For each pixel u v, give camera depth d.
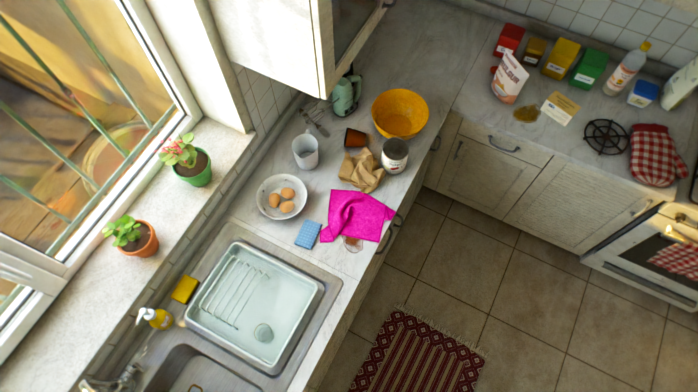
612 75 1.884
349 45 1.278
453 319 2.425
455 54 2.052
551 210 2.250
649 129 1.828
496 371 2.313
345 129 1.878
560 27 2.040
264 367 1.482
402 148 1.704
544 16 2.031
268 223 1.697
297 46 1.127
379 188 1.760
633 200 1.902
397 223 2.248
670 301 2.391
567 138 1.858
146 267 1.437
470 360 2.325
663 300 2.469
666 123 1.889
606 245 2.273
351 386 2.273
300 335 1.525
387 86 1.974
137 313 1.484
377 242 1.662
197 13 1.146
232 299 1.572
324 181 1.773
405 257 2.574
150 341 1.512
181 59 1.400
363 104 1.933
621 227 2.081
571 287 2.499
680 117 1.902
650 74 2.001
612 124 1.887
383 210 1.706
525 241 2.615
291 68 1.222
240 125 1.605
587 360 2.336
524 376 2.303
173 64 1.424
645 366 2.324
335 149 1.836
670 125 1.885
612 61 2.033
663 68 1.950
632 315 2.434
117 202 1.487
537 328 2.405
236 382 1.616
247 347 1.503
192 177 1.456
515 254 2.581
